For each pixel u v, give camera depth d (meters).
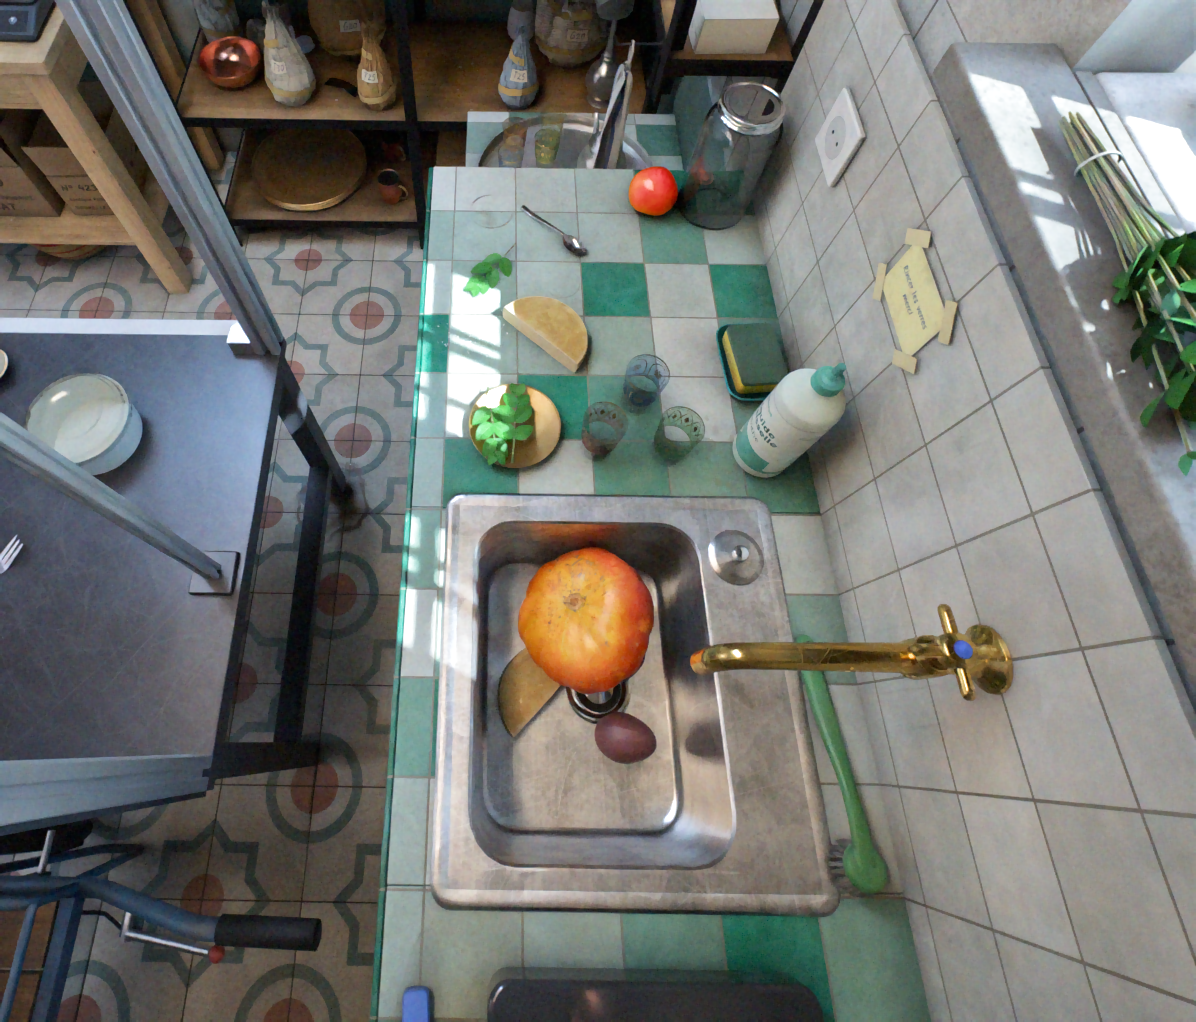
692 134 1.531
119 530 1.030
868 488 0.787
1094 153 0.463
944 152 0.665
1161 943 0.441
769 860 0.722
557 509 0.898
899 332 0.727
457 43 1.878
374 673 1.598
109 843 1.443
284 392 1.262
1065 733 0.517
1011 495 0.574
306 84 1.711
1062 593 0.522
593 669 0.841
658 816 0.885
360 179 2.114
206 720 0.912
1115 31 0.507
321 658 1.613
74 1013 1.316
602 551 0.933
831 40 0.890
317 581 1.498
